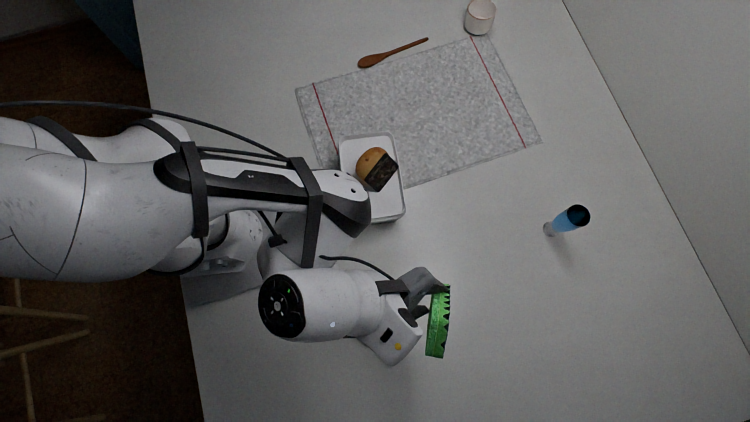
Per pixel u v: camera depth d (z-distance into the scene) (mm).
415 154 1028
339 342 903
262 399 869
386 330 501
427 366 891
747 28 725
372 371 887
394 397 873
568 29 1145
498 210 993
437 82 1087
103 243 322
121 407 1665
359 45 1122
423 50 1115
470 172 1020
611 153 1039
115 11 1711
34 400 1669
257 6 1155
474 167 1024
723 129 820
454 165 1021
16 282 1500
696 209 934
